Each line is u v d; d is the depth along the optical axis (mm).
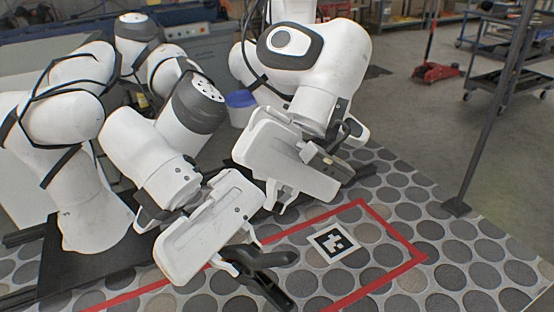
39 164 581
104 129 461
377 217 818
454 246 722
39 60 1573
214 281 679
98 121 567
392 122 2871
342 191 911
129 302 638
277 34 473
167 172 452
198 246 442
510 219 1807
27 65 1508
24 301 624
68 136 540
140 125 473
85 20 2669
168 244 425
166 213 461
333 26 471
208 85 526
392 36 5527
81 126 536
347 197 889
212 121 509
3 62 1605
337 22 472
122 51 758
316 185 499
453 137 2615
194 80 523
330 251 735
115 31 738
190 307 628
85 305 631
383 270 682
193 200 906
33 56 1660
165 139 498
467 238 739
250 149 415
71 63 635
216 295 650
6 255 746
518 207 1885
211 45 3036
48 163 592
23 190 1703
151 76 675
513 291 612
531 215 1820
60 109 518
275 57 469
